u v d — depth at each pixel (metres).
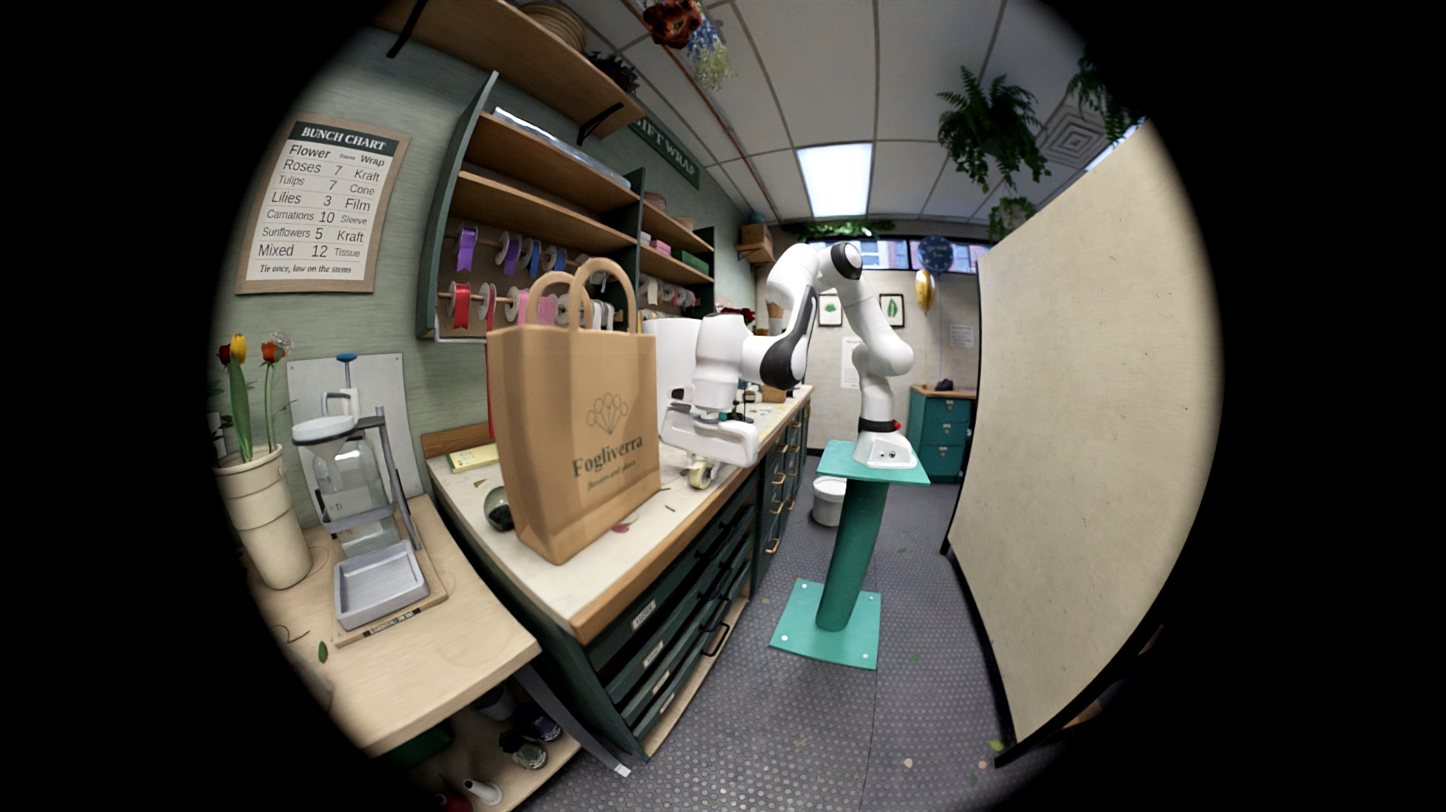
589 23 0.514
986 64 0.386
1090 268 0.288
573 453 0.318
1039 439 0.560
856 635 0.799
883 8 0.362
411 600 0.184
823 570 1.267
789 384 0.496
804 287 0.561
